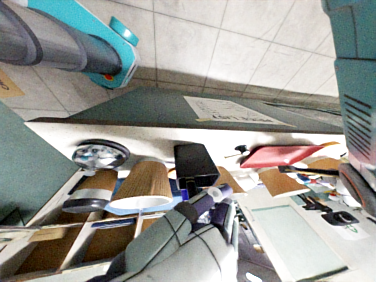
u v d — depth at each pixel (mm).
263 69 844
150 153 229
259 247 3373
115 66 542
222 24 625
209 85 891
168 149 225
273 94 1030
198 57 734
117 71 583
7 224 850
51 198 1155
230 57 756
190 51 704
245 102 673
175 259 52
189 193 160
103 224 1044
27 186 967
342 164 113
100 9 534
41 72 697
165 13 568
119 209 315
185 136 200
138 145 204
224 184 117
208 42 680
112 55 497
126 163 249
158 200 219
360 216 1715
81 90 807
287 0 583
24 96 793
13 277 797
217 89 926
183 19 592
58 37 261
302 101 1139
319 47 773
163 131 183
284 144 267
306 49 773
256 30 663
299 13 627
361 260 1237
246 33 668
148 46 661
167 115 267
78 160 156
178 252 55
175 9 562
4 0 188
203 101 507
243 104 588
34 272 863
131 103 323
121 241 1123
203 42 677
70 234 1121
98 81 615
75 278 902
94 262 899
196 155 186
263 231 1335
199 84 875
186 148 204
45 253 992
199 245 59
